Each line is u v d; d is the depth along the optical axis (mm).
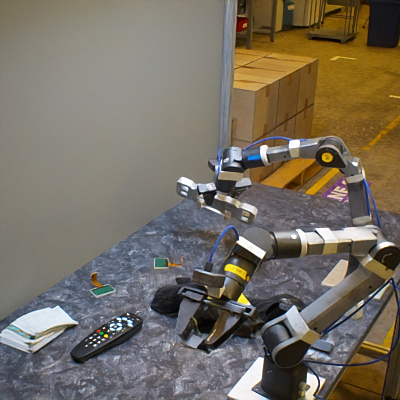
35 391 1481
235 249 1321
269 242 1290
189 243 2108
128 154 2031
